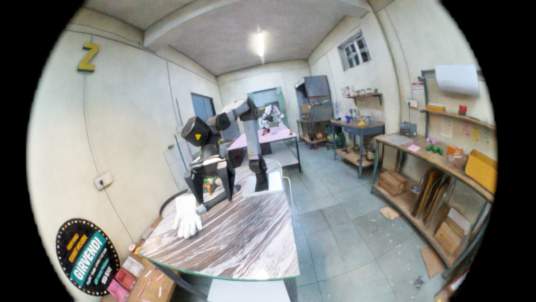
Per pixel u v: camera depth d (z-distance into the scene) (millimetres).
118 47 539
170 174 1568
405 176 1206
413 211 682
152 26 823
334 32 1856
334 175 2166
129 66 809
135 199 910
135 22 560
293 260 298
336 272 722
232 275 277
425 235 424
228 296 561
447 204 397
